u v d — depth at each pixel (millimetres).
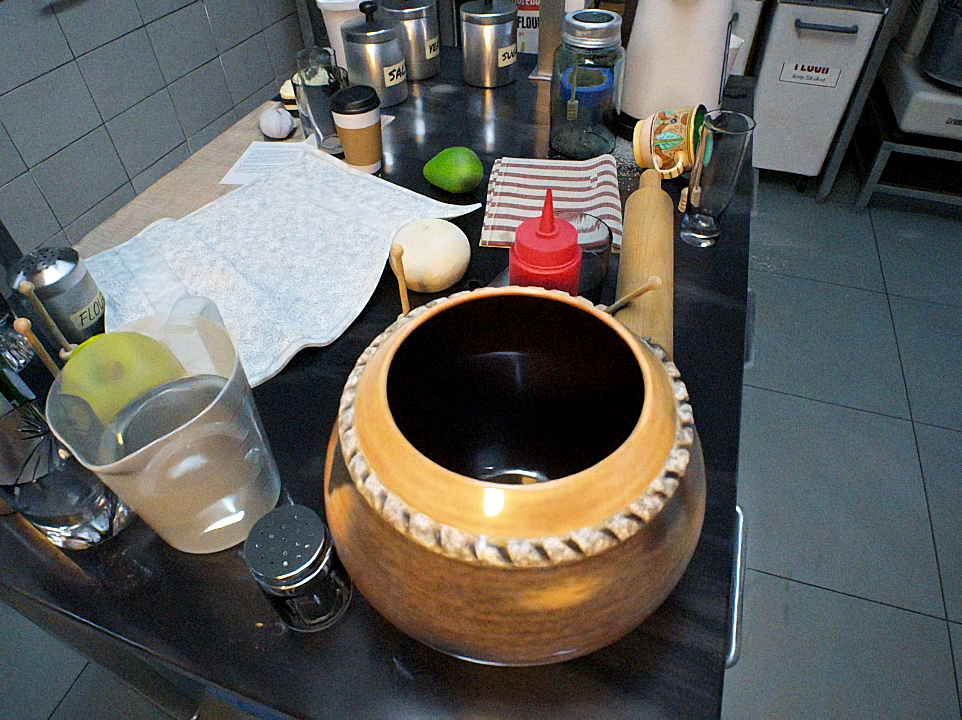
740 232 724
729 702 1136
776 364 1753
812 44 1987
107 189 1938
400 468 288
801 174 2360
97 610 420
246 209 780
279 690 382
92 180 1877
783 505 1431
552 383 474
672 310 570
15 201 1655
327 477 344
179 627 411
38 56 1620
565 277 433
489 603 281
